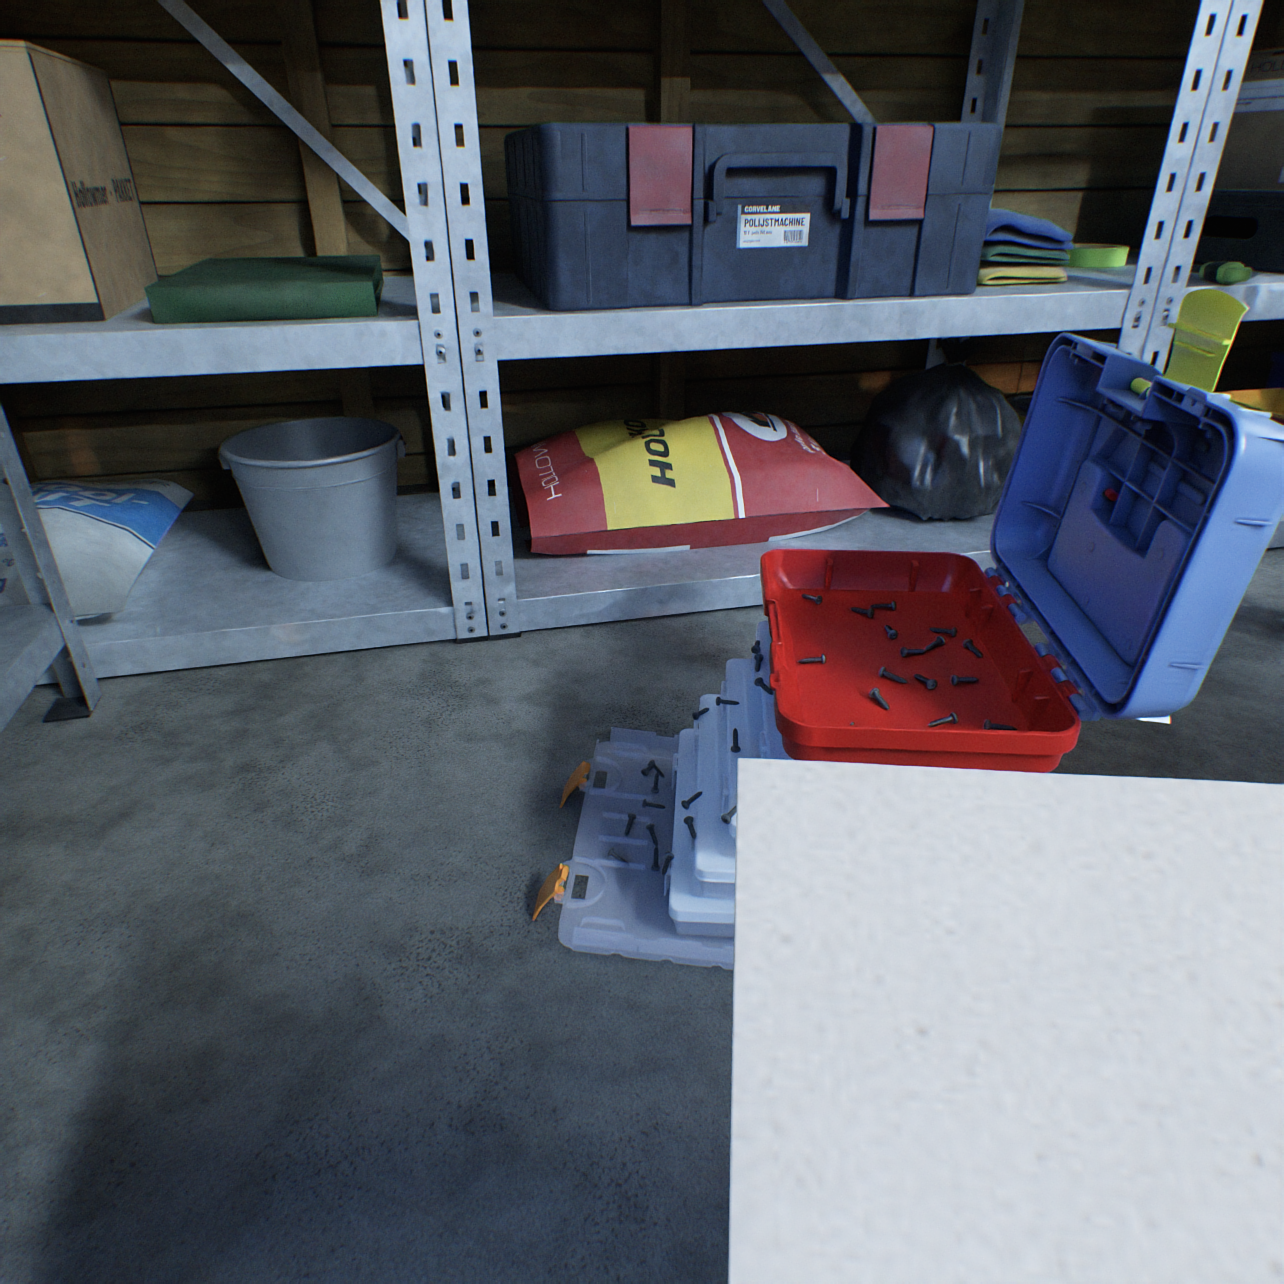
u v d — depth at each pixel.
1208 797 0.197
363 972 0.652
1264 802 0.196
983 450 1.269
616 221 0.940
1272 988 0.175
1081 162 1.525
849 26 1.349
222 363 0.901
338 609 1.074
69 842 0.781
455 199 0.878
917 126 0.966
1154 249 1.072
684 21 1.258
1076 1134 0.163
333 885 0.731
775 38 1.334
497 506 1.030
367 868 0.749
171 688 1.010
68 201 0.873
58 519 1.088
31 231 0.876
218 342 0.892
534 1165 0.526
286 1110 0.558
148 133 1.216
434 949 0.671
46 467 1.374
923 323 1.052
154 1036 0.606
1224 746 0.897
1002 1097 0.167
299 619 1.051
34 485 1.215
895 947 0.182
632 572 1.166
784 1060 0.172
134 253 1.074
